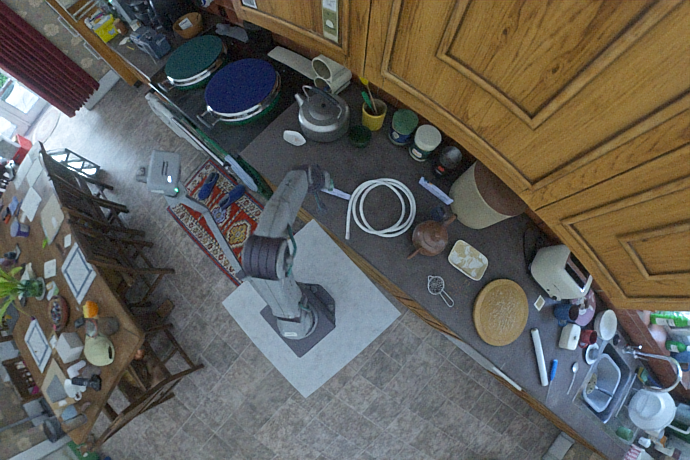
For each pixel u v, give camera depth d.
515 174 0.487
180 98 1.078
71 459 1.206
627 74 0.180
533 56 0.266
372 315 0.978
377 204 0.988
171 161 0.447
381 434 1.648
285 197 0.411
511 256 0.972
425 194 1.002
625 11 0.133
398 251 0.961
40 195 1.116
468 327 0.919
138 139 1.999
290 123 1.040
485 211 0.798
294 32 0.565
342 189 0.994
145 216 1.871
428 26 0.344
